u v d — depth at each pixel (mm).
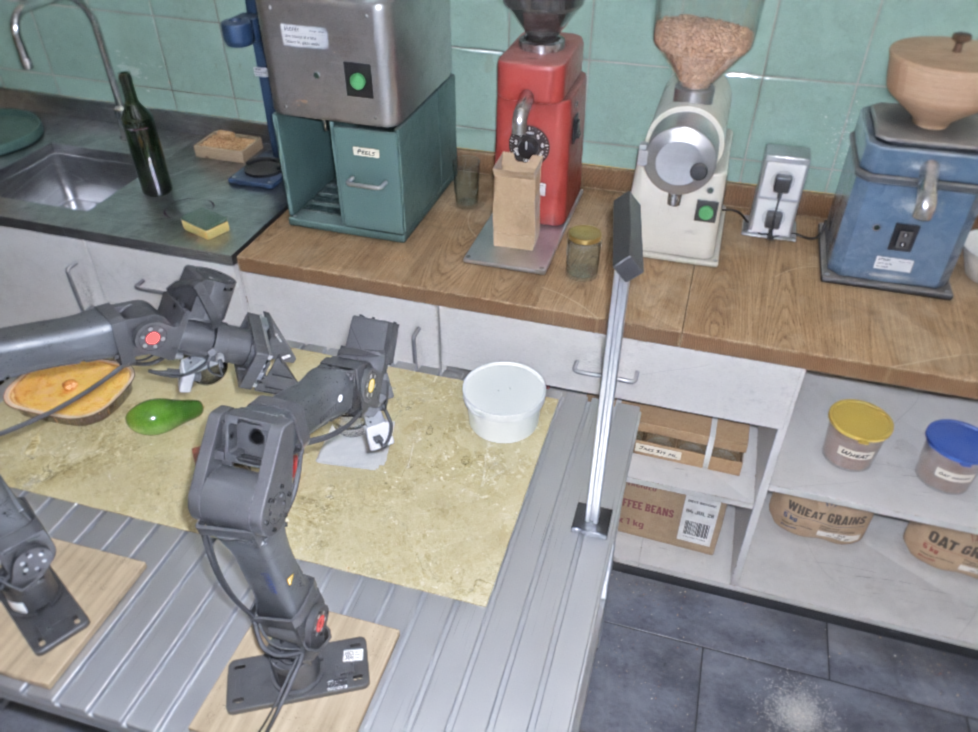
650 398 1699
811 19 1708
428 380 1604
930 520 1707
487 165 2116
